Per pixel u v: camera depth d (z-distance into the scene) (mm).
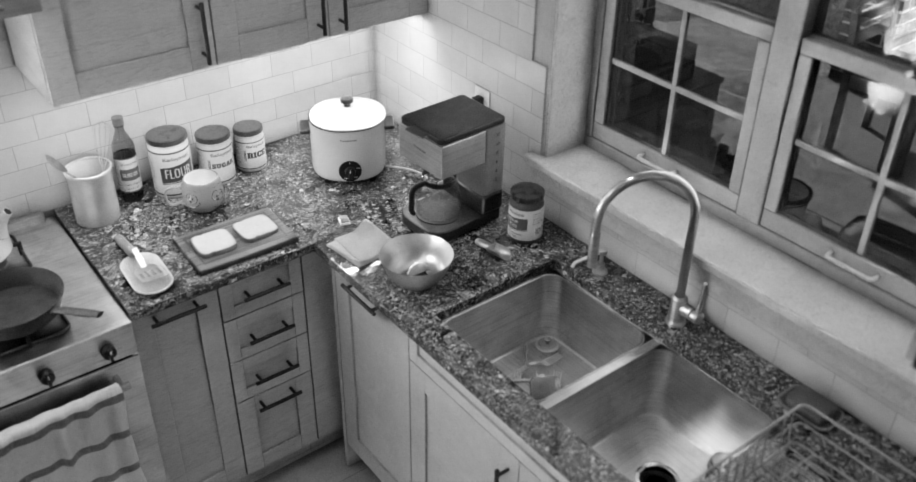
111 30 2306
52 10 2189
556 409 2139
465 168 2535
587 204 2560
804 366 2128
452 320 2401
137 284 2437
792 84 2094
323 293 2804
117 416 2354
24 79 2545
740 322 2246
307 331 2843
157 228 2682
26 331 2210
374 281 2472
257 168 2960
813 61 2040
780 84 2115
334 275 2702
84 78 2310
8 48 2482
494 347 2554
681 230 2342
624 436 2334
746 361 2212
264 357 2773
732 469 1827
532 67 2567
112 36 2314
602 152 2682
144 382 2443
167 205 2789
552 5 2429
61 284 2323
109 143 2638
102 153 2784
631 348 2406
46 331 2305
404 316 2347
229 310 2609
